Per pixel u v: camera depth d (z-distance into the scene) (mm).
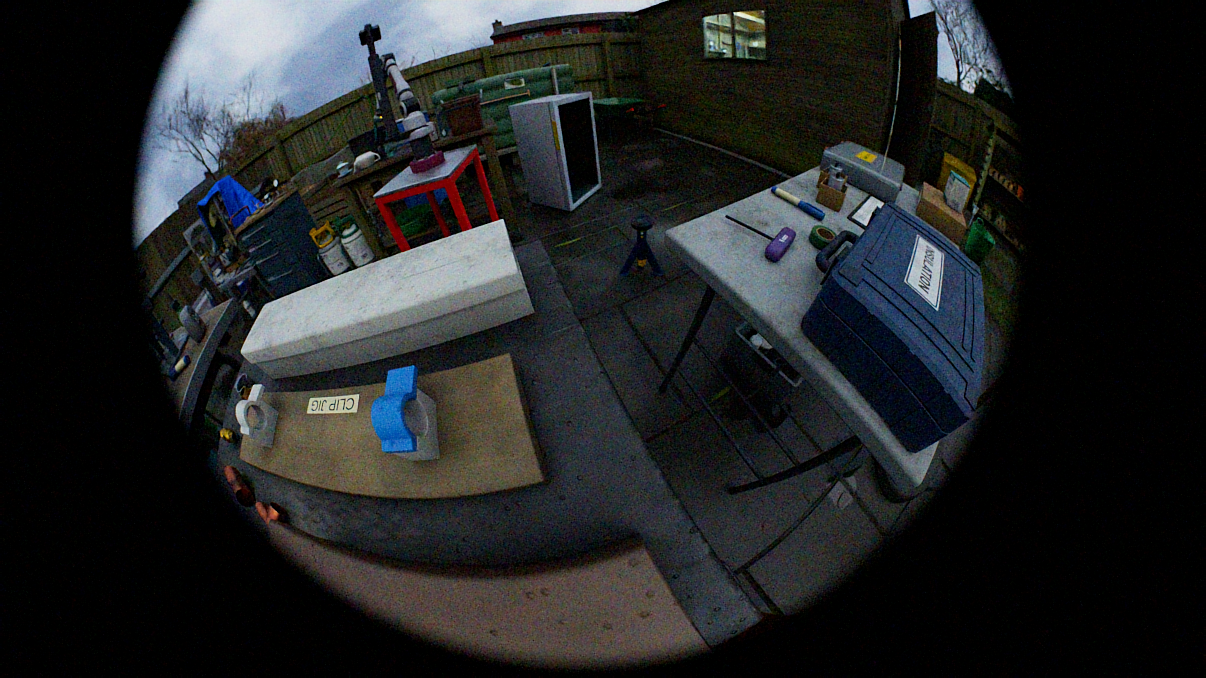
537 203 2161
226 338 132
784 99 1861
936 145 1362
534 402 144
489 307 190
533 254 282
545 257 275
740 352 731
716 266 324
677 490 481
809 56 1407
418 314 162
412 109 881
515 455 101
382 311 150
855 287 144
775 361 752
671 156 2835
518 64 3476
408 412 107
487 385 139
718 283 312
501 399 131
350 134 2878
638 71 4205
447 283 171
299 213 1275
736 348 747
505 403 128
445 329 183
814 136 1698
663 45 3137
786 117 1921
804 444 455
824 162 520
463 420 118
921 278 111
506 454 101
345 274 192
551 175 1888
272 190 2436
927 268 114
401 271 189
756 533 264
